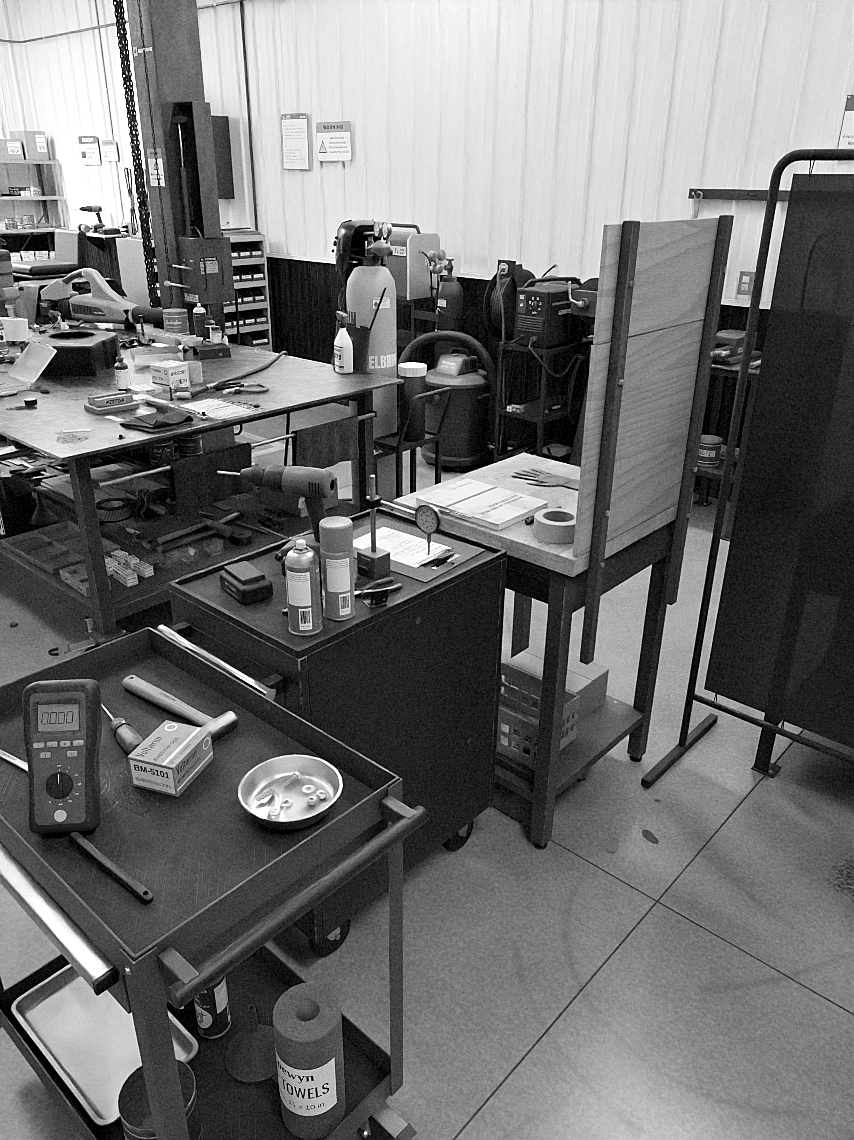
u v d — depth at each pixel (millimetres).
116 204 8212
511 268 5030
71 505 3882
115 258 8521
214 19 6535
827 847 2392
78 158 8416
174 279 5137
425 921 2141
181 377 3455
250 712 1555
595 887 2249
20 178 8813
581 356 4826
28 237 9036
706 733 2876
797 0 3963
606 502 1942
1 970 1998
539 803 2308
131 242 6174
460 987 1968
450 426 5217
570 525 2029
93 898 1154
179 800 1335
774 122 4185
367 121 5869
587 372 4898
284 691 1649
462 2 5112
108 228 8090
